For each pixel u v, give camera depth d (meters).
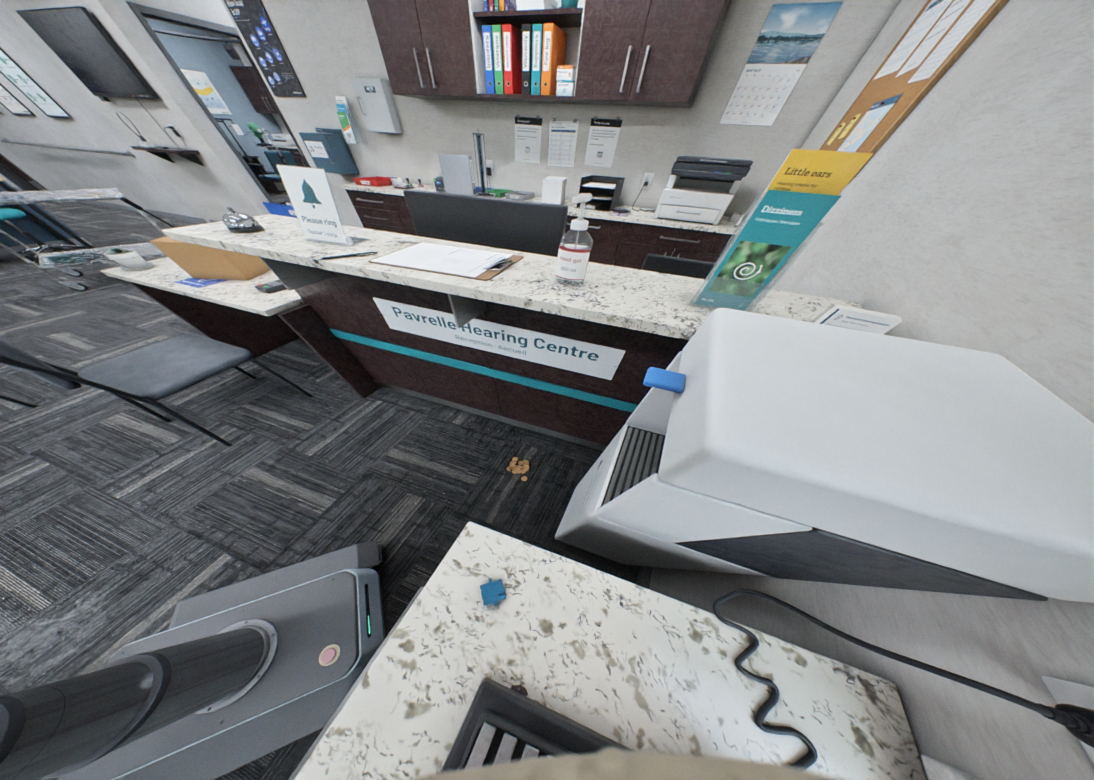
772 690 0.286
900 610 0.324
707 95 1.621
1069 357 0.291
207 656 0.565
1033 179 0.401
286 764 0.690
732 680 0.293
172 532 1.063
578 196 0.447
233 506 1.145
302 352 1.935
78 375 1.117
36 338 1.920
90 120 3.240
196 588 0.940
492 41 1.572
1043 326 0.321
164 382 1.094
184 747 0.580
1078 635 0.220
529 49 1.545
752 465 0.183
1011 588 0.210
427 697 0.274
